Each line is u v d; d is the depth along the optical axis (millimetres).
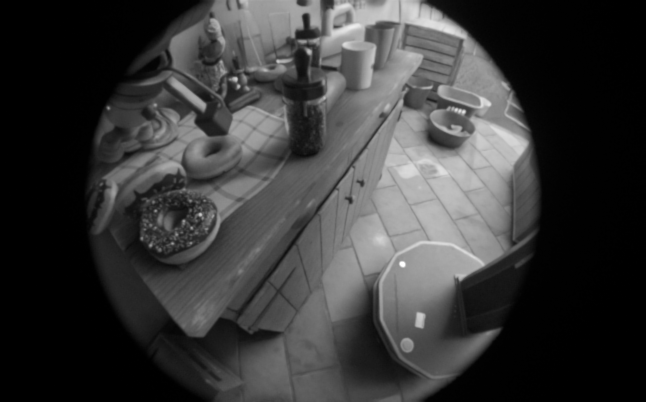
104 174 364
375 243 1151
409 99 1943
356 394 736
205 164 296
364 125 405
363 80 474
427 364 597
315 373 797
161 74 141
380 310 721
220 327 922
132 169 359
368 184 956
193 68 438
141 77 125
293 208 289
